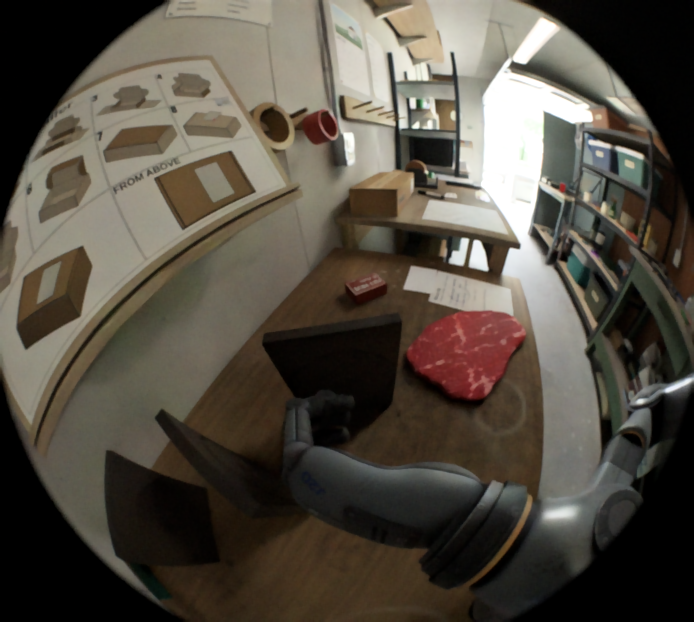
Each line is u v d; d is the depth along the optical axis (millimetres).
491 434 255
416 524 59
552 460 610
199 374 357
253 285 460
